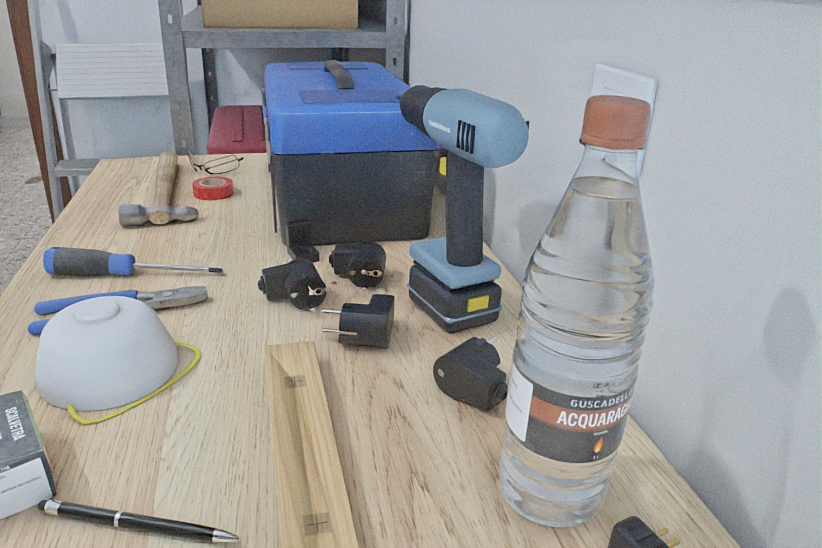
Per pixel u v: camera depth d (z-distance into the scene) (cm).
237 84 202.8
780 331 37.0
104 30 186.5
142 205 83.9
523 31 69.7
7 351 56.0
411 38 119.4
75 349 48.3
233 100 204.7
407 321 63.7
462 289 61.1
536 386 36.3
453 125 54.0
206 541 38.3
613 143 30.7
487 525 40.4
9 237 294.3
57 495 41.0
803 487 35.8
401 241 82.3
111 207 90.2
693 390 45.4
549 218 67.1
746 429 40.3
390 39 118.7
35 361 54.8
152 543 38.0
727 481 42.3
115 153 203.4
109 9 184.2
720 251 41.7
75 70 174.4
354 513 40.9
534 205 70.6
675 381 47.5
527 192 72.2
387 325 56.9
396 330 62.1
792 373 36.2
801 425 35.8
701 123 42.5
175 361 54.6
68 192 204.1
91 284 68.4
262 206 92.5
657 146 47.6
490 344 53.5
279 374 51.3
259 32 113.0
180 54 111.3
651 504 42.3
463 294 60.5
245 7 116.6
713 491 43.8
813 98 33.3
